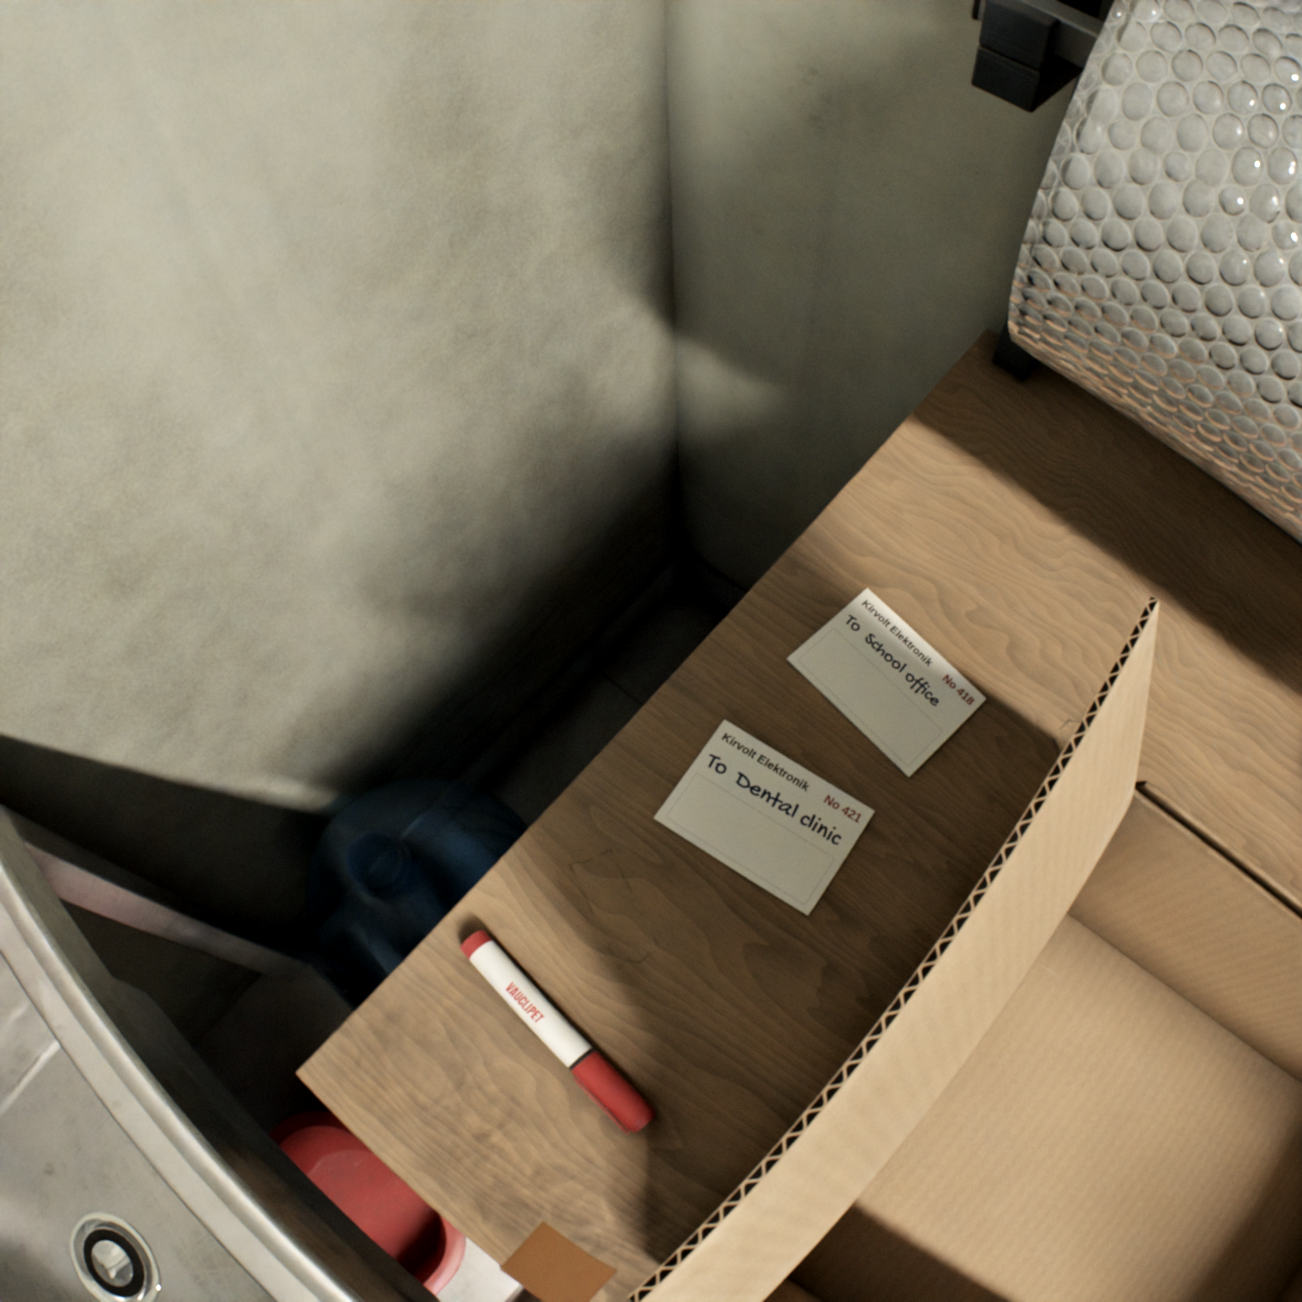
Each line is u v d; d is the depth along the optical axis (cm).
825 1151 22.4
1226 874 34.1
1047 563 58.9
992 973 27.4
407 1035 47.3
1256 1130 40.8
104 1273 49.6
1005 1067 44.7
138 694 67.2
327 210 55.1
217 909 95.0
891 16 53.2
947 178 61.6
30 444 46.7
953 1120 43.6
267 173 49.3
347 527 77.7
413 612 94.2
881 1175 42.5
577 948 49.4
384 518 81.2
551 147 67.6
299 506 71.1
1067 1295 37.9
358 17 46.1
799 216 75.3
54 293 42.2
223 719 78.3
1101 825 31.5
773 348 91.9
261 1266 34.9
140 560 60.0
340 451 71.3
